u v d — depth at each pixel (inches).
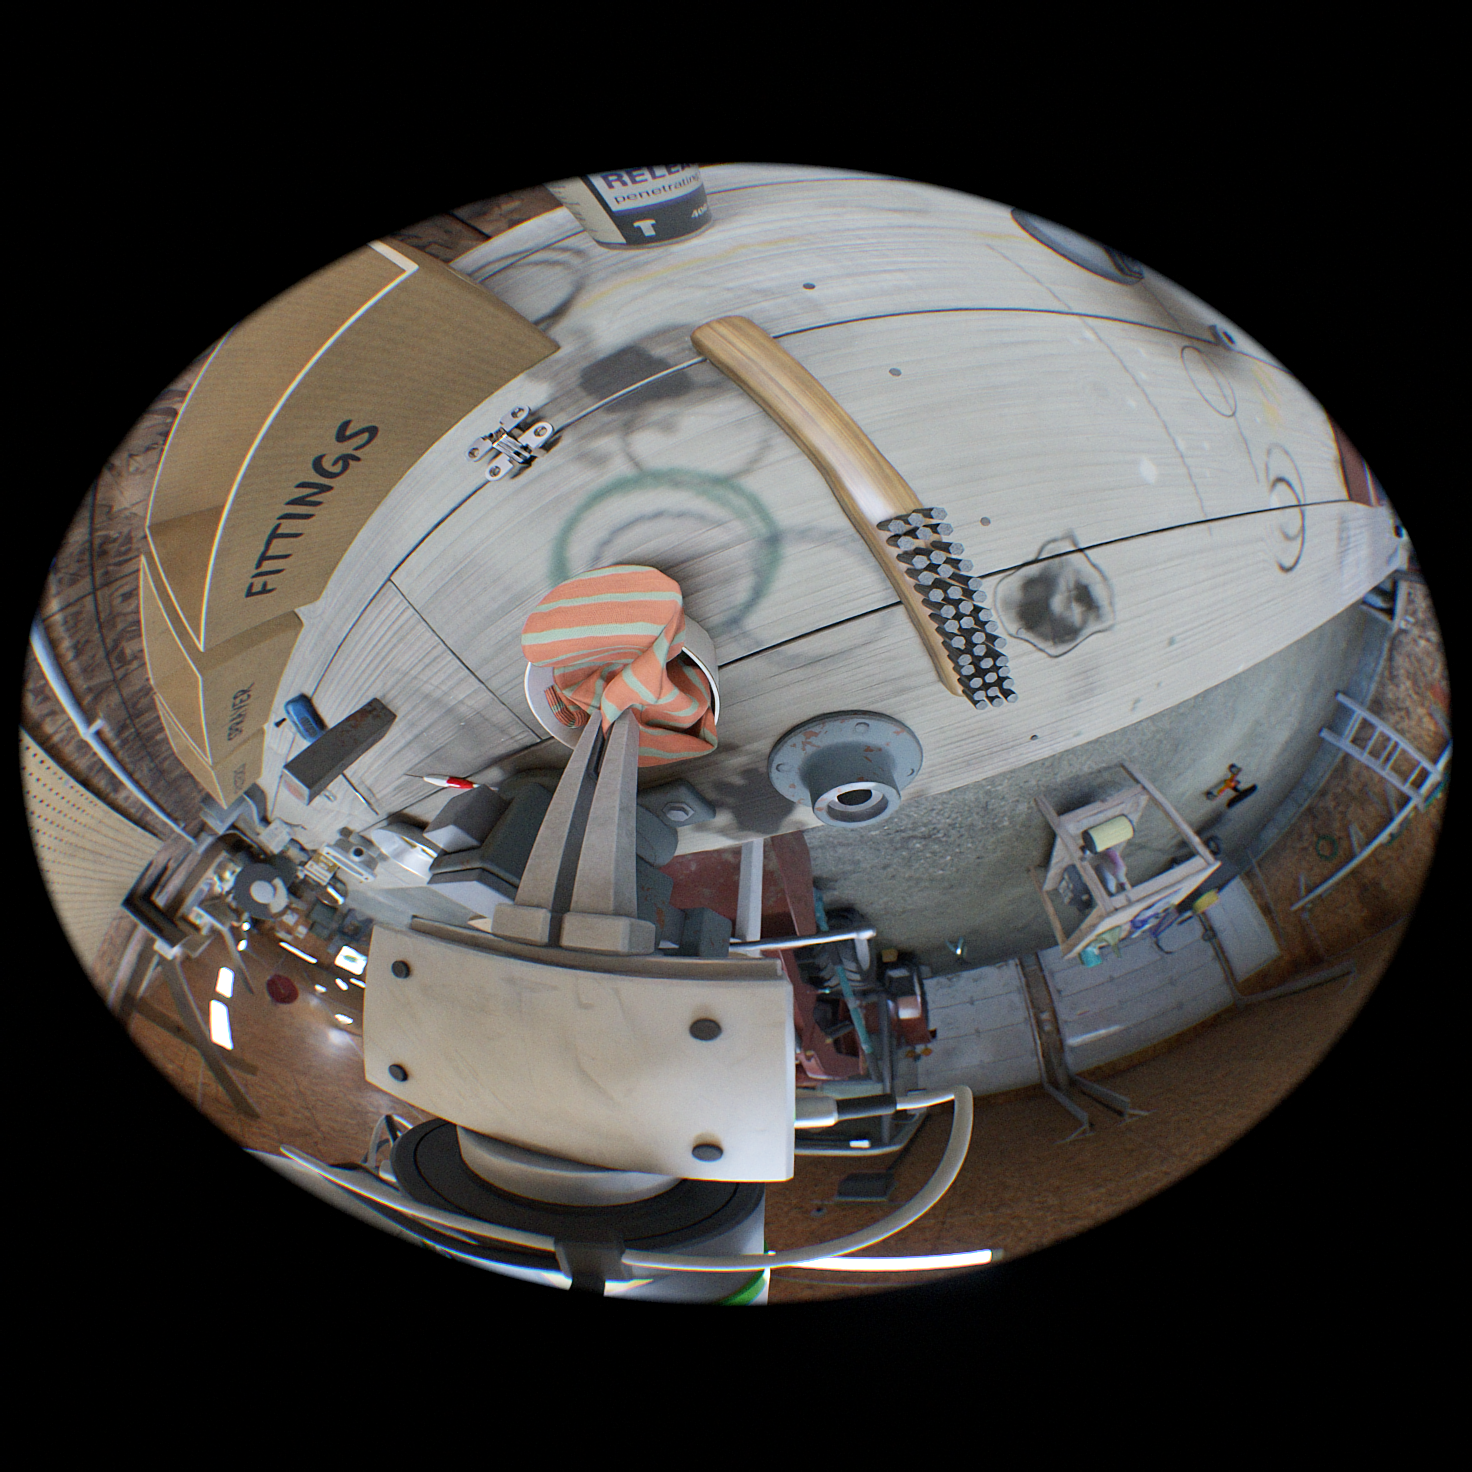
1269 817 64.04
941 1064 108.22
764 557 6.82
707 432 5.05
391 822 15.42
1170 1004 63.41
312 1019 61.18
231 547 2.38
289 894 37.29
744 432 5.03
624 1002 2.33
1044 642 7.35
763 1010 2.26
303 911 233.69
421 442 4.26
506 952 3.04
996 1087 80.15
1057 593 6.51
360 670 8.95
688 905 59.21
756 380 3.69
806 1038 45.93
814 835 61.62
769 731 9.76
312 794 7.05
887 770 8.79
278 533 3.33
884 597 7.18
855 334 3.12
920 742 9.72
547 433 4.48
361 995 189.11
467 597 7.45
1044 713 8.75
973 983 143.87
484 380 3.34
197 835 18.10
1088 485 4.53
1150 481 3.82
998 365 3.00
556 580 7.24
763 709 9.31
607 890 3.51
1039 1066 80.50
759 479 5.71
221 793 9.87
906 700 8.87
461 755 11.19
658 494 5.98
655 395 4.44
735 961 3.03
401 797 13.53
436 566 6.84
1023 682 8.20
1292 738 36.84
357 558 6.41
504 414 4.06
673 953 12.10
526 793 9.45
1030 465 4.61
